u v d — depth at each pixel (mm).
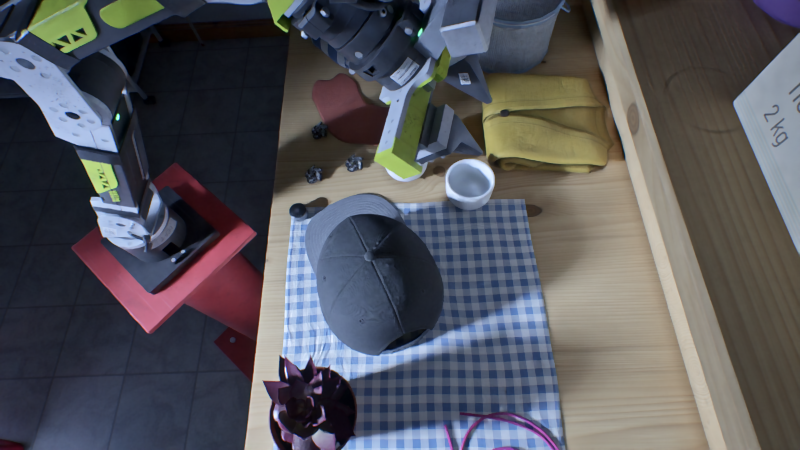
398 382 620
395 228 608
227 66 2110
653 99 275
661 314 641
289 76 870
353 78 859
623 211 712
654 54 290
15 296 1674
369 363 632
